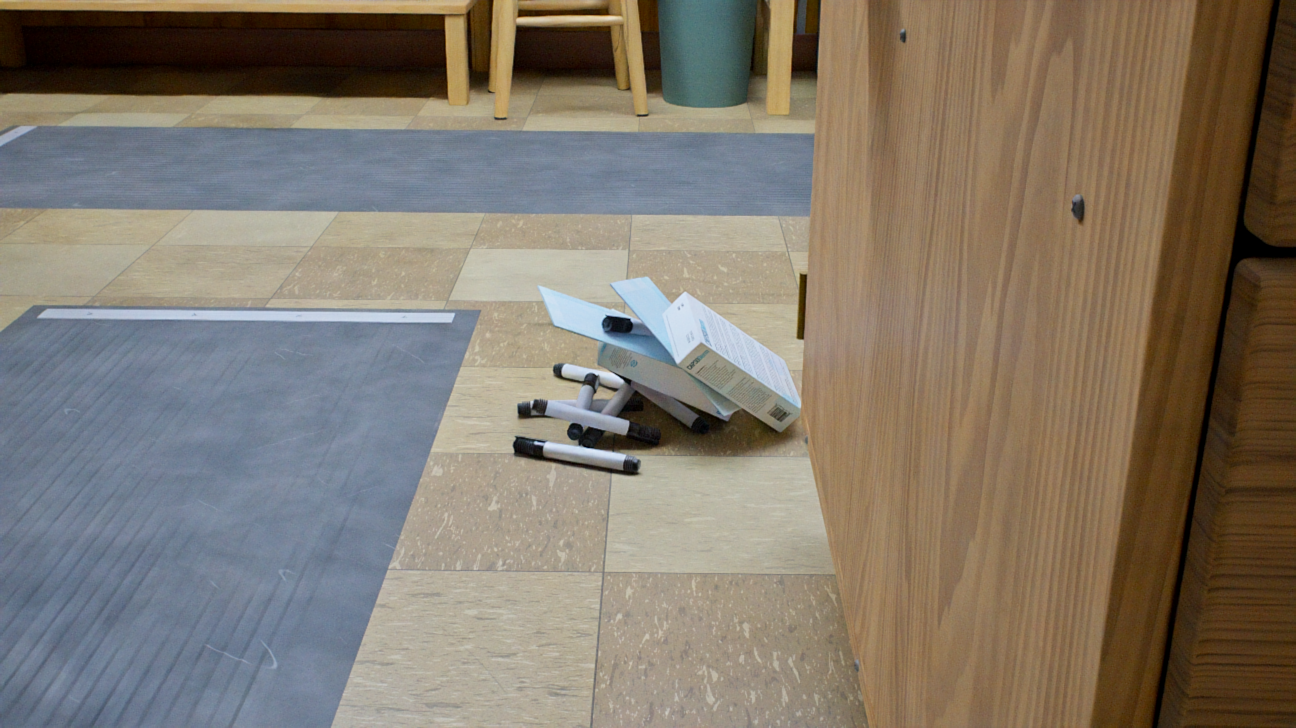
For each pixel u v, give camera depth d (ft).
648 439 4.628
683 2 9.527
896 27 2.469
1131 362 1.223
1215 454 1.178
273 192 7.553
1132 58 1.229
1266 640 1.215
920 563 2.189
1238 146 1.120
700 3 9.486
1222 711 1.242
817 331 3.644
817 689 3.378
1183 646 1.244
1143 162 1.198
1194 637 1.223
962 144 1.918
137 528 4.069
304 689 3.341
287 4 9.545
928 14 2.173
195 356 5.318
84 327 5.607
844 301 3.120
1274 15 1.248
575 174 7.970
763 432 4.755
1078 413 1.375
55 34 11.112
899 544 2.379
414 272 6.336
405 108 9.702
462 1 9.709
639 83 9.429
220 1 9.611
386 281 6.214
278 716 3.240
